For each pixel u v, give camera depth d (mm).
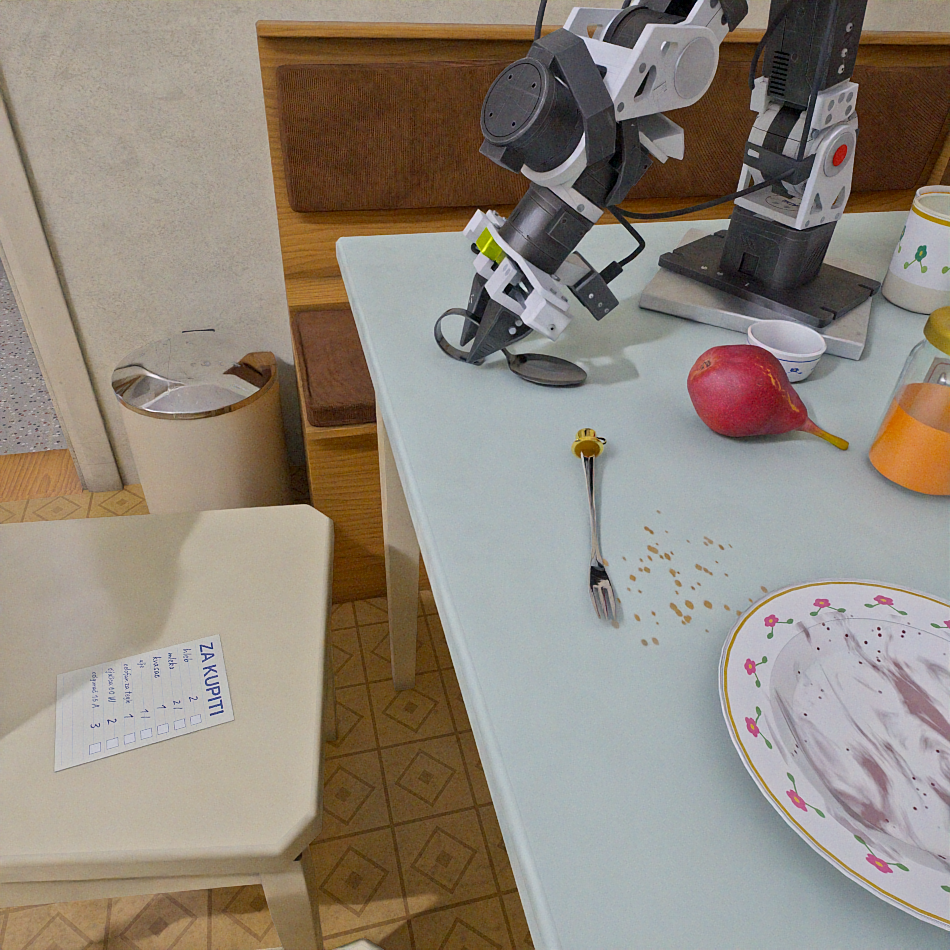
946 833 329
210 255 1378
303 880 654
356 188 1310
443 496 497
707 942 295
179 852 595
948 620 410
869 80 1426
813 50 595
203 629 765
